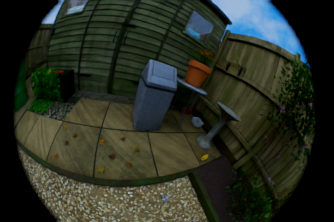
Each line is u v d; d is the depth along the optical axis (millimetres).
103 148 713
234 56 1177
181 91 1924
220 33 1211
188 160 995
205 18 961
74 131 644
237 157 1019
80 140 623
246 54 923
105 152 692
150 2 647
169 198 472
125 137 948
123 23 783
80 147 571
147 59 1321
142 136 1065
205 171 854
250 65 903
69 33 433
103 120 997
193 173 648
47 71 356
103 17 592
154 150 963
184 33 1141
